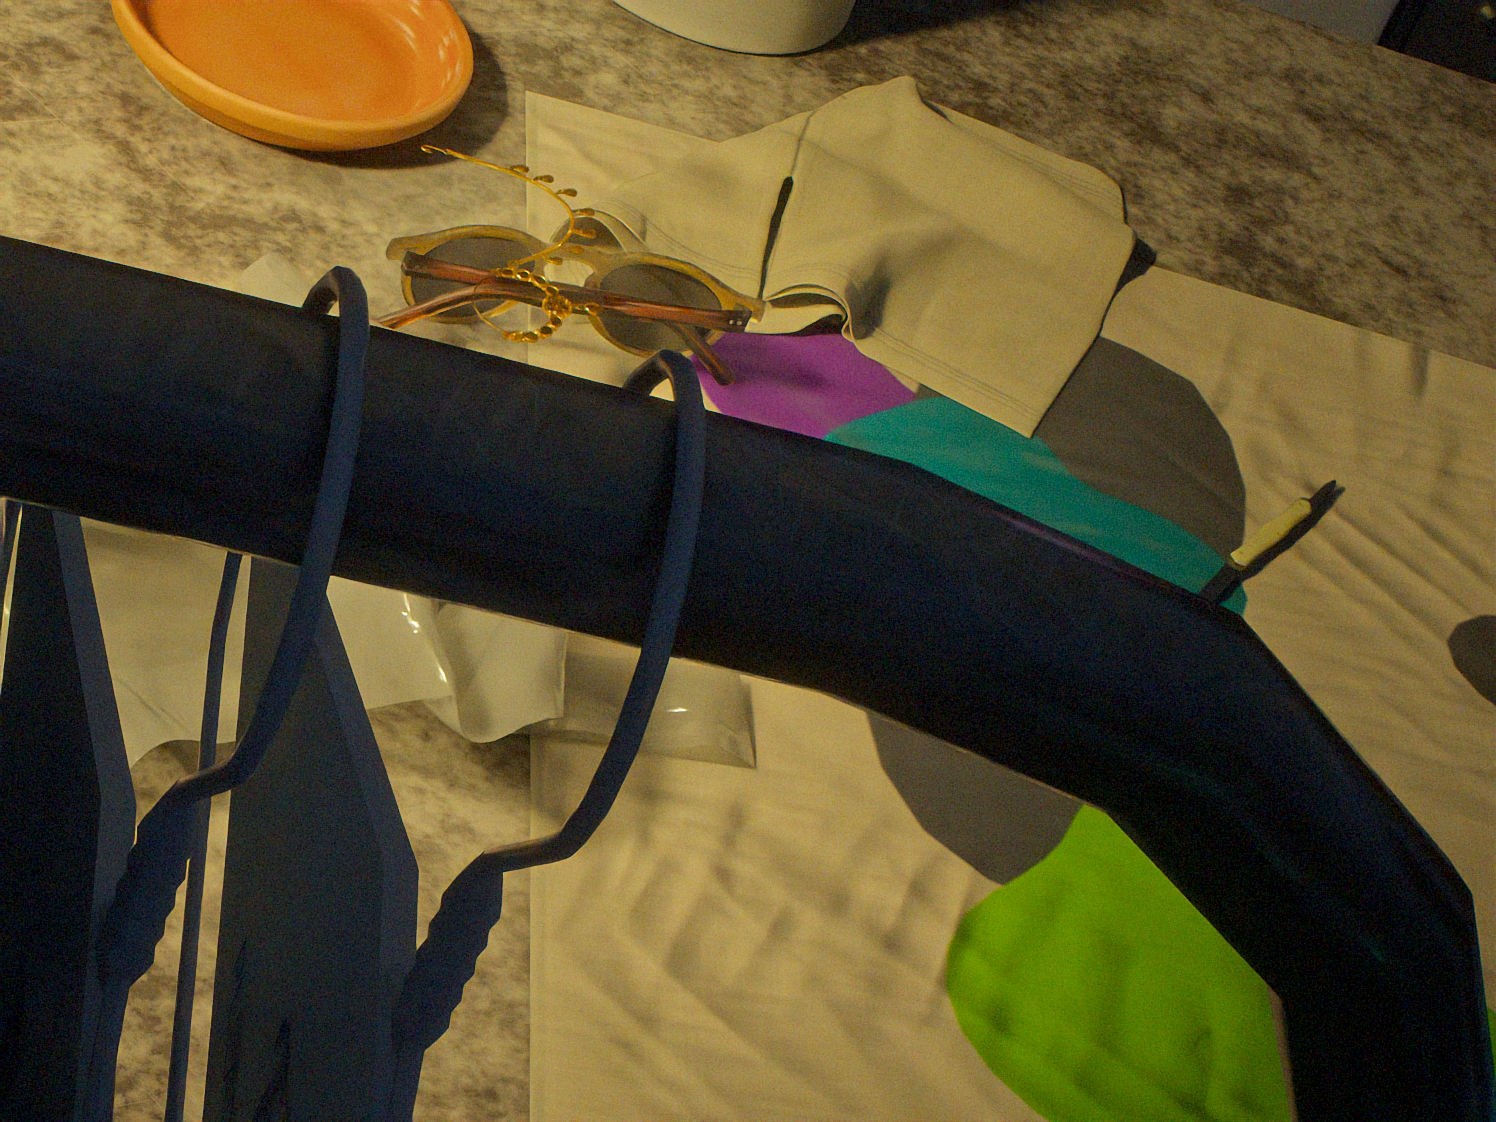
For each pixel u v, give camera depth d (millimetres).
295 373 331
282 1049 454
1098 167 1821
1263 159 1871
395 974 406
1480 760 1582
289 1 1715
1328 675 1593
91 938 401
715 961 1381
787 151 1716
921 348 1670
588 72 1757
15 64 1646
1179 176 1837
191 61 1666
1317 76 1946
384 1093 396
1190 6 1958
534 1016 1340
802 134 1741
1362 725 1576
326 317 338
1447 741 1584
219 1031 502
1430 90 1972
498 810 1407
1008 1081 1378
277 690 331
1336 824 357
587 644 1480
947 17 1880
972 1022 1394
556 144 1707
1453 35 3121
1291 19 1981
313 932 452
